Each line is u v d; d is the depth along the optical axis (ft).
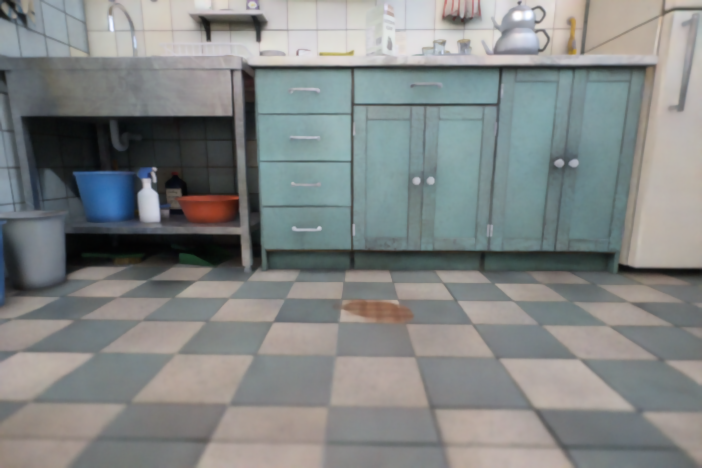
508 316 3.887
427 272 5.470
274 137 5.087
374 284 4.913
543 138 5.029
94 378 2.745
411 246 5.326
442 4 6.412
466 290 4.690
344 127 5.043
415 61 4.791
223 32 6.566
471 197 5.196
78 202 6.459
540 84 4.903
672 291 4.674
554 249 5.312
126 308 4.076
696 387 2.654
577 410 2.400
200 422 2.281
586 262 5.518
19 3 5.122
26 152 5.183
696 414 2.367
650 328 3.612
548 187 5.133
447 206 5.226
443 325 3.668
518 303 4.257
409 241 5.313
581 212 5.203
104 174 5.530
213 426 2.247
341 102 4.984
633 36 5.285
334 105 4.993
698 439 2.151
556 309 4.083
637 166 5.195
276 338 3.385
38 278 4.662
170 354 3.094
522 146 5.054
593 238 5.268
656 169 4.979
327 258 5.587
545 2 6.373
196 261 5.813
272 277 5.207
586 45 6.374
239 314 3.924
